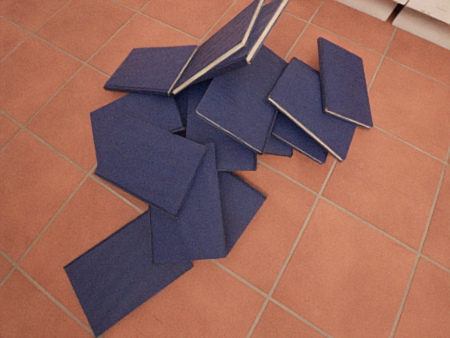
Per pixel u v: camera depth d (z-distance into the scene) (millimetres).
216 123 348
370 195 428
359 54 540
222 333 357
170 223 379
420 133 470
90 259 384
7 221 415
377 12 567
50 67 533
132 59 509
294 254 395
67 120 485
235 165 394
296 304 370
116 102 467
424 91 505
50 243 403
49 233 408
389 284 378
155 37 559
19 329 358
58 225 413
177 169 385
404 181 436
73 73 526
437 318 359
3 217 418
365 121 456
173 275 376
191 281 382
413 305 366
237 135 359
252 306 369
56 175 445
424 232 405
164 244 374
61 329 359
